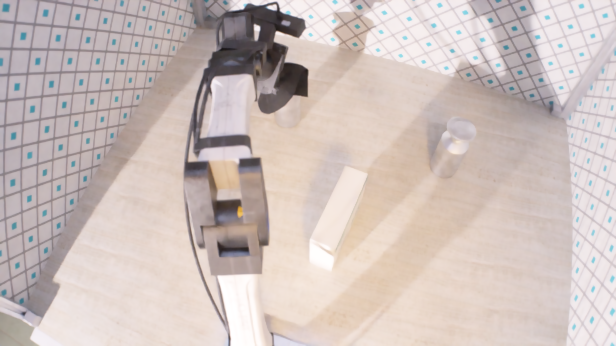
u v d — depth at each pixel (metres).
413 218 0.878
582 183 0.864
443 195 0.908
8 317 1.414
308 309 0.776
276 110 0.896
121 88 0.945
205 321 0.759
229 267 0.498
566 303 0.766
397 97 1.059
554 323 0.744
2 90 0.573
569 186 0.922
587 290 0.711
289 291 0.794
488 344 0.731
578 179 0.891
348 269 0.819
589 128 0.878
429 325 0.757
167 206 0.888
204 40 1.178
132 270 0.808
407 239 0.852
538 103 1.063
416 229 0.864
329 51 1.148
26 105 0.644
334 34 1.124
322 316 0.769
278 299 0.785
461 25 0.953
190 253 0.832
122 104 0.970
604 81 0.825
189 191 0.452
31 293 0.763
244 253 0.509
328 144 0.977
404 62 1.128
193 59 1.134
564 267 0.810
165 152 0.964
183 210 0.884
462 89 1.081
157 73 1.087
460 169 0.944
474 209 0.889
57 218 0.822
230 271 0.500
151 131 0.997
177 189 0.911
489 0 0.860
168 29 1.066
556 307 0.763
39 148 0.714
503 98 1.070
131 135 0.991
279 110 0.948
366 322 0.762
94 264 0.811
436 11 0.946
